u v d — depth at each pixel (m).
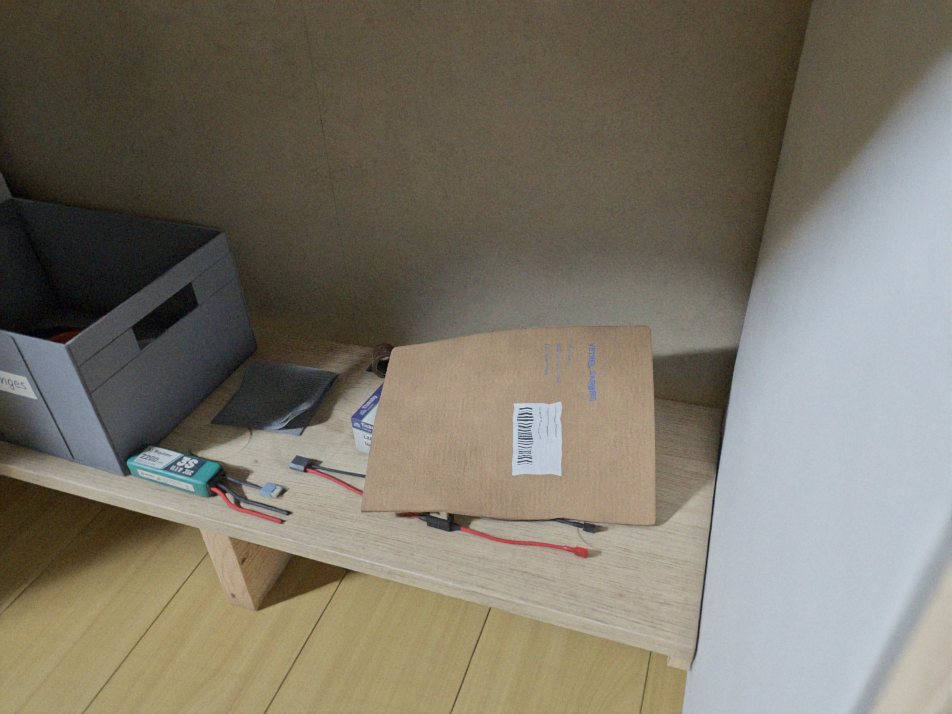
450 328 0.996
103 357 0.764
